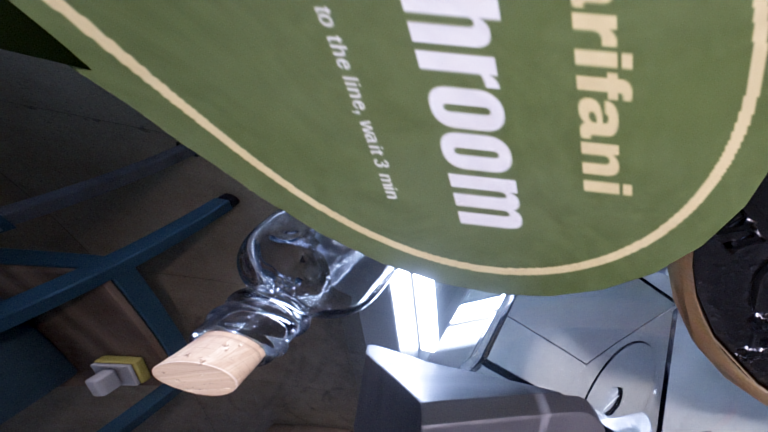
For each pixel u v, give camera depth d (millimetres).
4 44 82
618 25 66
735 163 76
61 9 78
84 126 1496
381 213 93
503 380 97
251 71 79
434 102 77
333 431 2389
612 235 88
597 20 66
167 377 144
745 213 203
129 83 84
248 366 146
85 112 1467
